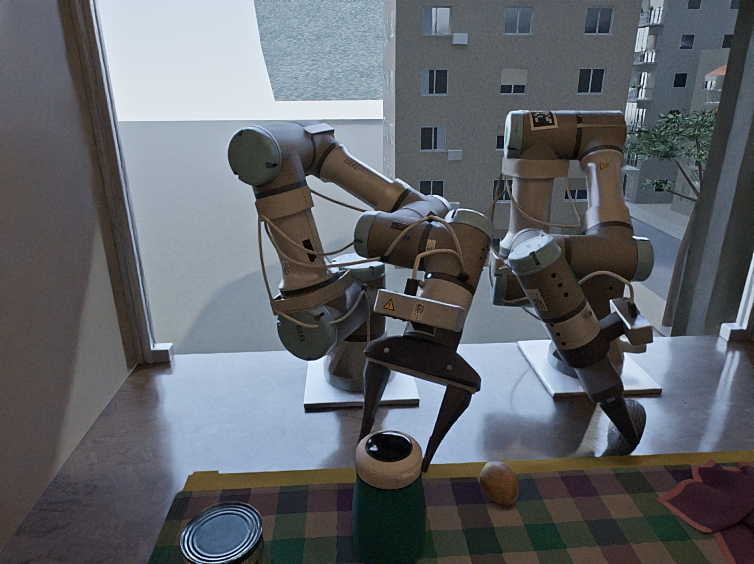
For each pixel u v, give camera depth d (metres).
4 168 0.611
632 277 0.714
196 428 0.793
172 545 0.591
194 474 0.699
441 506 0.643
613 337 0.672
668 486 0.673
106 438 0.772
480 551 0.582
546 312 0.658
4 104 0.614
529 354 0.981
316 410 0.835
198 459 0.727
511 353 1.006
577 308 0.650
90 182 0.817
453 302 0.583
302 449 0.746
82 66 0.797
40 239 0.679
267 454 0.737
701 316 2.223
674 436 0.769
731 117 2.021
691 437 0.767
